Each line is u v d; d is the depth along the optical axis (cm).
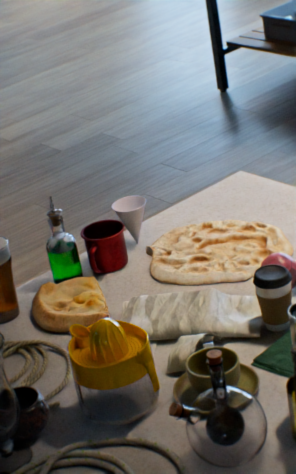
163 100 568.2
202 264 212.6
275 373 179.4
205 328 190.1
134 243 228.9
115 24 709.3
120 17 722.2
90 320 198.5
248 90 561.1
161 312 196.9
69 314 201.2
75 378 172.5
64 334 200.9
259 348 186.6
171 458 163.4
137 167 495.7
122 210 227.3
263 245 217.0
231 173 473.3
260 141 499.5
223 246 217.6
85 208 465.5
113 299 209.5
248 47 549.2
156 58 632.5
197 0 728.9
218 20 548.6
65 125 558.7
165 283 211.7
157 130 532.1
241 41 556.1
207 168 482.2
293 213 229.4
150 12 721.3
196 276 209.1
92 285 210.4
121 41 673.6
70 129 552.4
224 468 160.2
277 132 505.7
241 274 207.4
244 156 487.3
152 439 169.1
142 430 171.5
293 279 198.4
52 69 645.7
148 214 450.4
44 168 512.3
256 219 229.6
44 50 683.0
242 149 494.6
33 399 178.4
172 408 157.2
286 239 217.2
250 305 195.6
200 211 237.3
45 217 464.0
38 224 458.9
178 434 169.1
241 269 209.0
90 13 743.1
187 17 697.0
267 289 185.3
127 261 220.9
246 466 159.8
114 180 486.8
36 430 172.5
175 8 720.1
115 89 595.7
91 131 545.2
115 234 222.9
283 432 165.4
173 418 173.0
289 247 213.8
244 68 592.3
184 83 586.4
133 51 651.5
